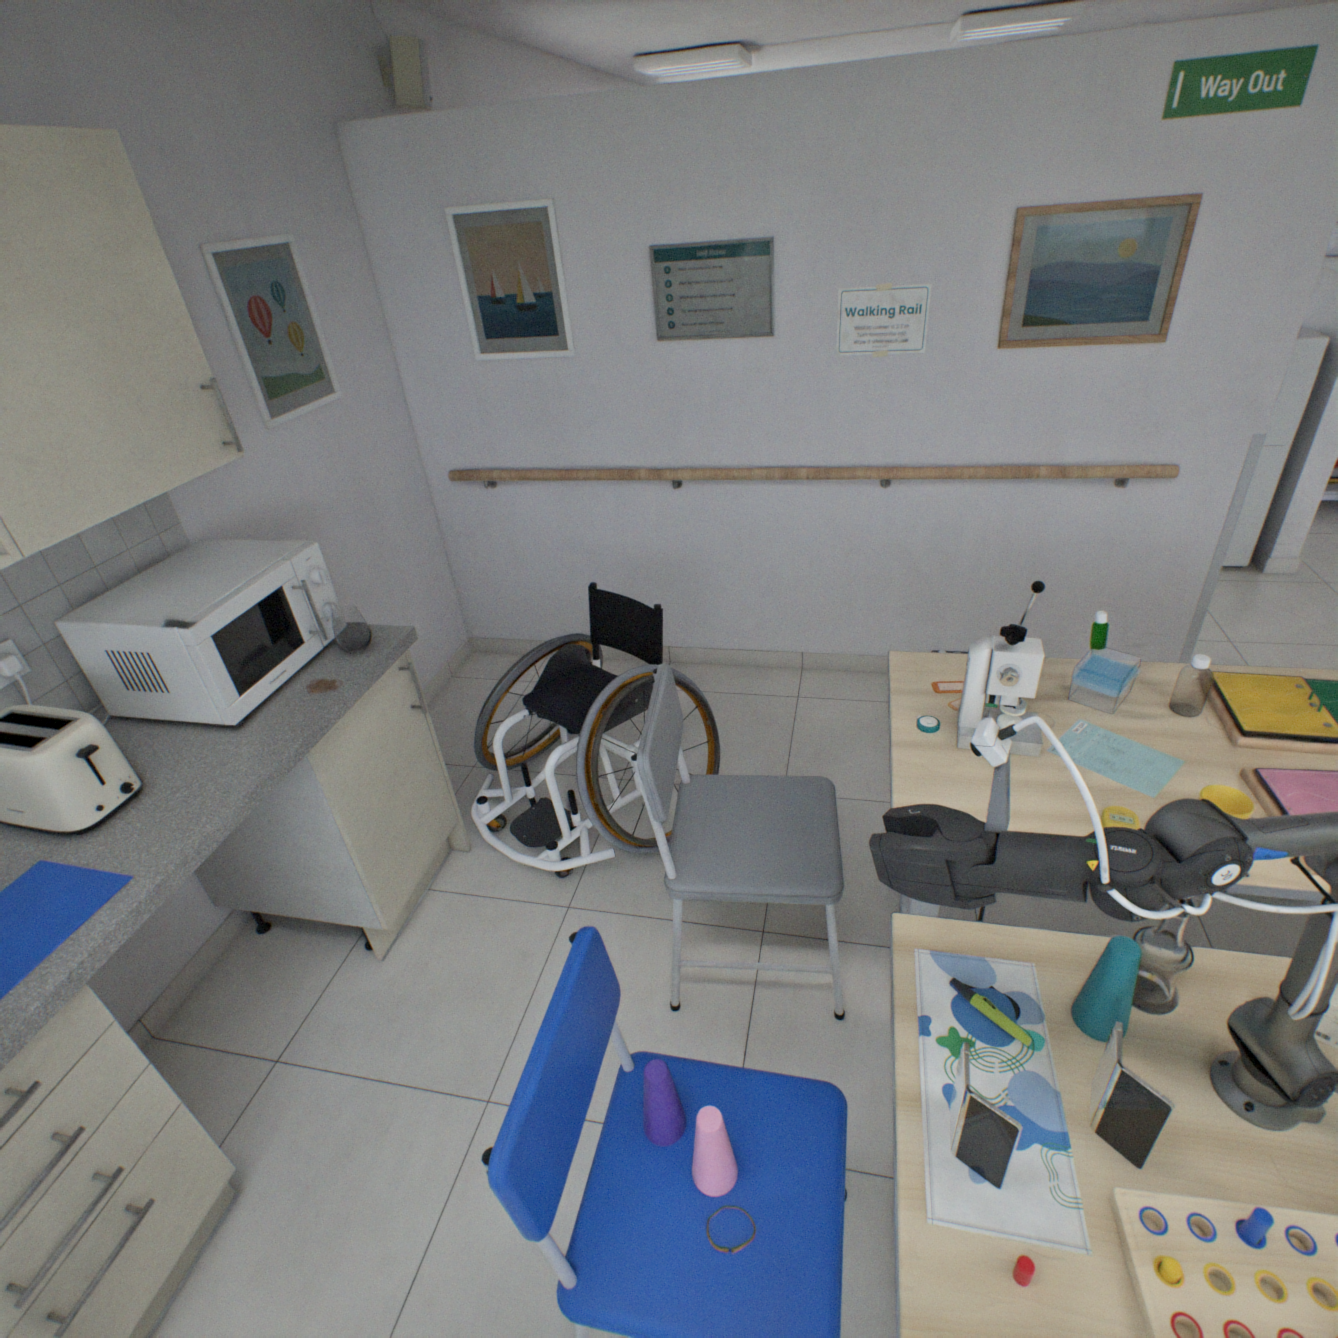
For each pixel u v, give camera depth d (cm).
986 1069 109.8
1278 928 209.5
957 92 221.3
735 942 219.5
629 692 245.4
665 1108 126.9
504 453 312.7
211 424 178.5
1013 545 289.0
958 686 179.5
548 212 259.5
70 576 179.5
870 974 207.4
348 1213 167.6
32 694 172.5
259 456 235.4
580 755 225.9
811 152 236.3
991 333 252.5
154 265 162.3
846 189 239.5
